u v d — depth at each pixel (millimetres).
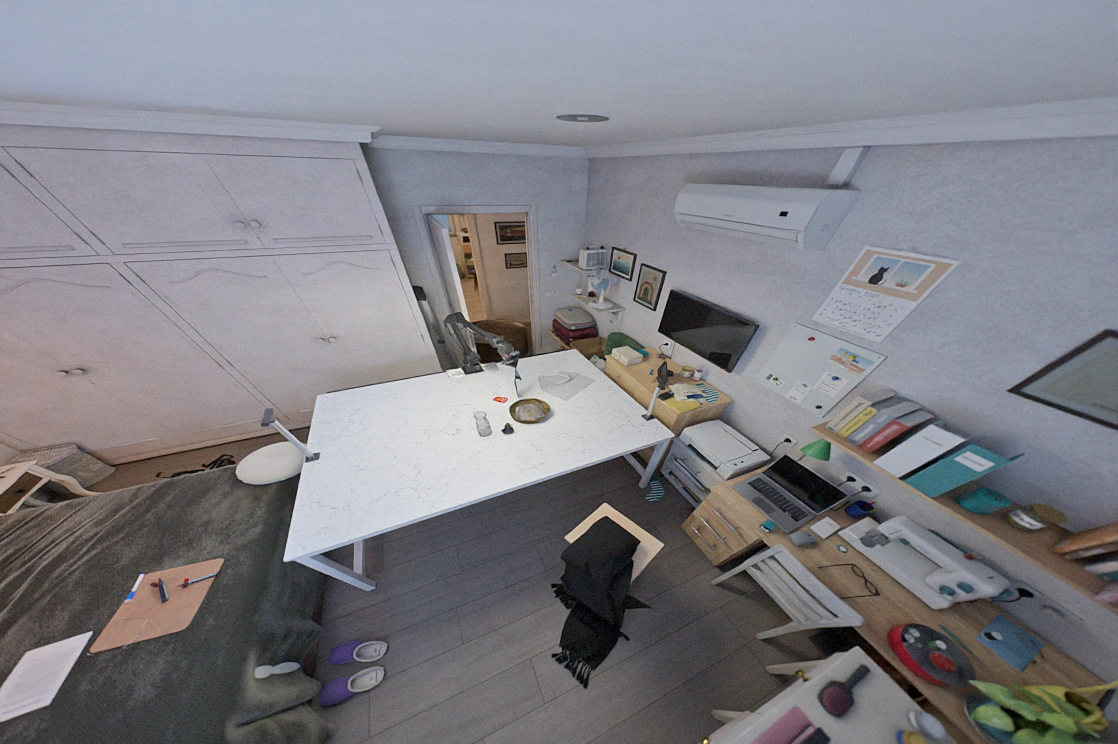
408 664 1536
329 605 1734
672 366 2462
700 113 1039
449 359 3121
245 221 1771
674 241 2157
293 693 1242
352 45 543
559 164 2652
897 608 1237
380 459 1671
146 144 1462
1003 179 947
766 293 1702
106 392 2115
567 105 976
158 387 2211
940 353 1183
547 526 2152
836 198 1210
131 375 2099
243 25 477
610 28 451
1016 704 888
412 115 1247
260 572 1404
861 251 1293
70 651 1157
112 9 438
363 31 485
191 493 1720
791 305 1606
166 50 595
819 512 1549
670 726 1384
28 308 1699
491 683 1486
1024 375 1027
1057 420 997
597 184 2719
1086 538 938
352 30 483
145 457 2526
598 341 3486
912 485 1176
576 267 3012
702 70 618
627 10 400
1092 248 858
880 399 1274
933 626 1189
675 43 496
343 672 1506
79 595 1307
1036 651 1132
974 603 1258
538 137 1910
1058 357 960
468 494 1504
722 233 1727
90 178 1472
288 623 1398
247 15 444
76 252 1620
